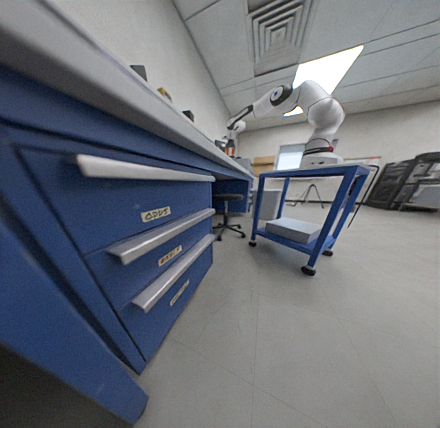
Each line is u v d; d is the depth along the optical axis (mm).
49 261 134
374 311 501
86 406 290
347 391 308
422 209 2239
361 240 1130
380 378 329
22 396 304
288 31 1156
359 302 540
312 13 1031
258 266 780
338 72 1575
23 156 106
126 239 203
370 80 1708
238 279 674
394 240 1126
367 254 906
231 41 1233
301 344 399
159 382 324
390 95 2000
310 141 647
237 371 342
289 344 400
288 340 410
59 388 316
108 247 179
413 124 2295
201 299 558
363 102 2168
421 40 1230
